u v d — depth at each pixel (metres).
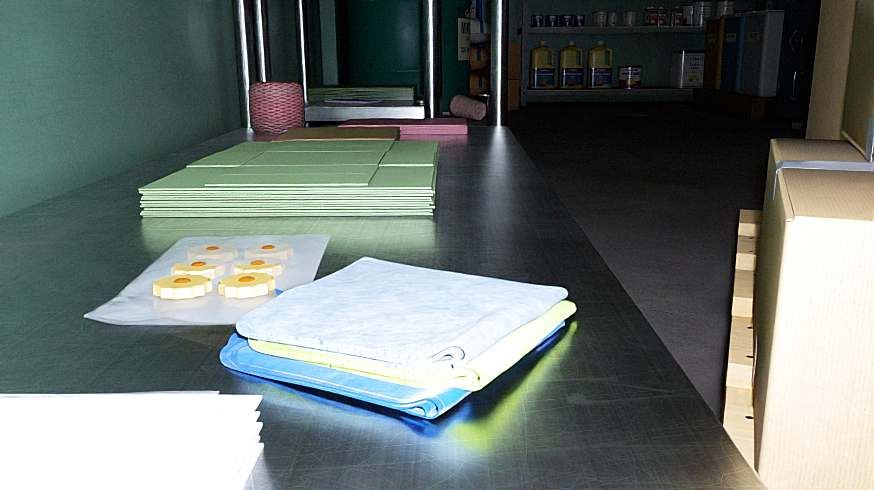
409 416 0.344
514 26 5.380
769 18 3.949
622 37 5.390
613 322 0.459
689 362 0.943
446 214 0.763
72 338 0.440
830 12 0.913
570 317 0.468
